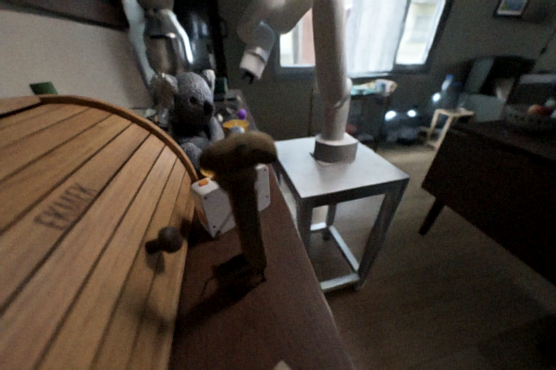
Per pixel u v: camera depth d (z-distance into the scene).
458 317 0.947
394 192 0.678
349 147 0.695
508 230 0.805
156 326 0.168
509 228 0.801
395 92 2.451
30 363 0.091
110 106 0.273
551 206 0.673
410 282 1.102
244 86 2.057
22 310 0.099
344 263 1.217
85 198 0.162
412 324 0.931
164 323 0.181
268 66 2.000
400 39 2.119
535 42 2.460
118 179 0.201
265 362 0.171
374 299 1.034
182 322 0.198
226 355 0.175
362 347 0.866
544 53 2.580
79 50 0.548
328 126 0.672
